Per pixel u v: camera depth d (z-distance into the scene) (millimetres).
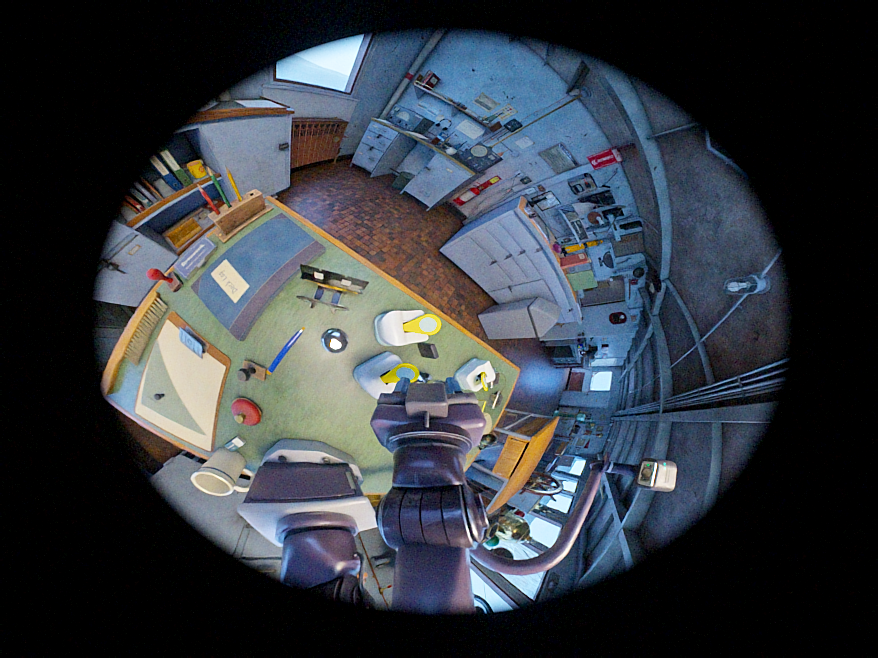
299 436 166
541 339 2817
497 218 966
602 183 509
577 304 1351
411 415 108
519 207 792
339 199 953
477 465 705
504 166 916
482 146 614
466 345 477
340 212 982
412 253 1416
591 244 1188
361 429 261
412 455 67
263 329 180
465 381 410
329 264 277
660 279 589
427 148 838
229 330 114
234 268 116
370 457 243
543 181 872
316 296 257
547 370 3137
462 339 470
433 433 86
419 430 87
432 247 1569
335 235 980
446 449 74
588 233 1183
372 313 330
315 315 256
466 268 1639
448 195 1385
